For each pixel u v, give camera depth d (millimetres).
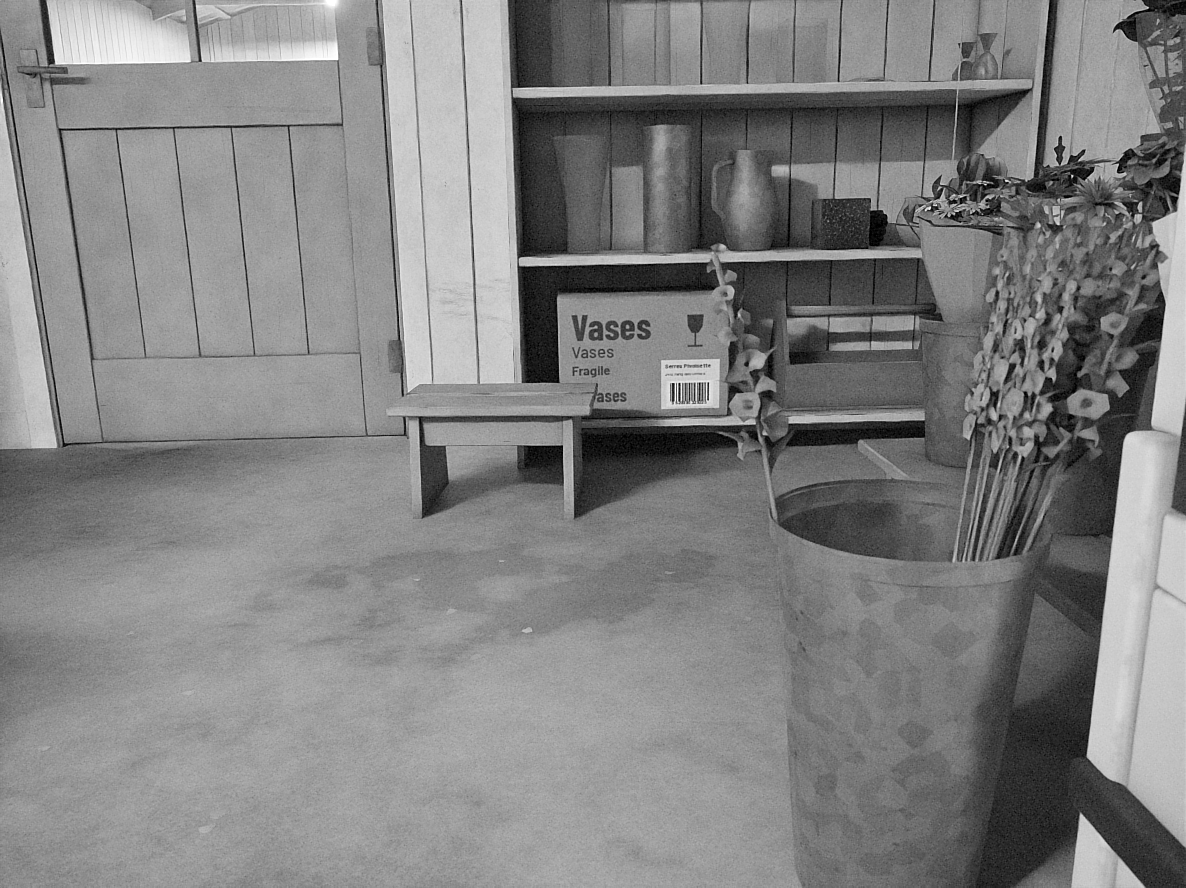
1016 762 1082
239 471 2403
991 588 721
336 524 1971
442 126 2515
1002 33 2337
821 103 2410
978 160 1496
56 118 2491
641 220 2568
